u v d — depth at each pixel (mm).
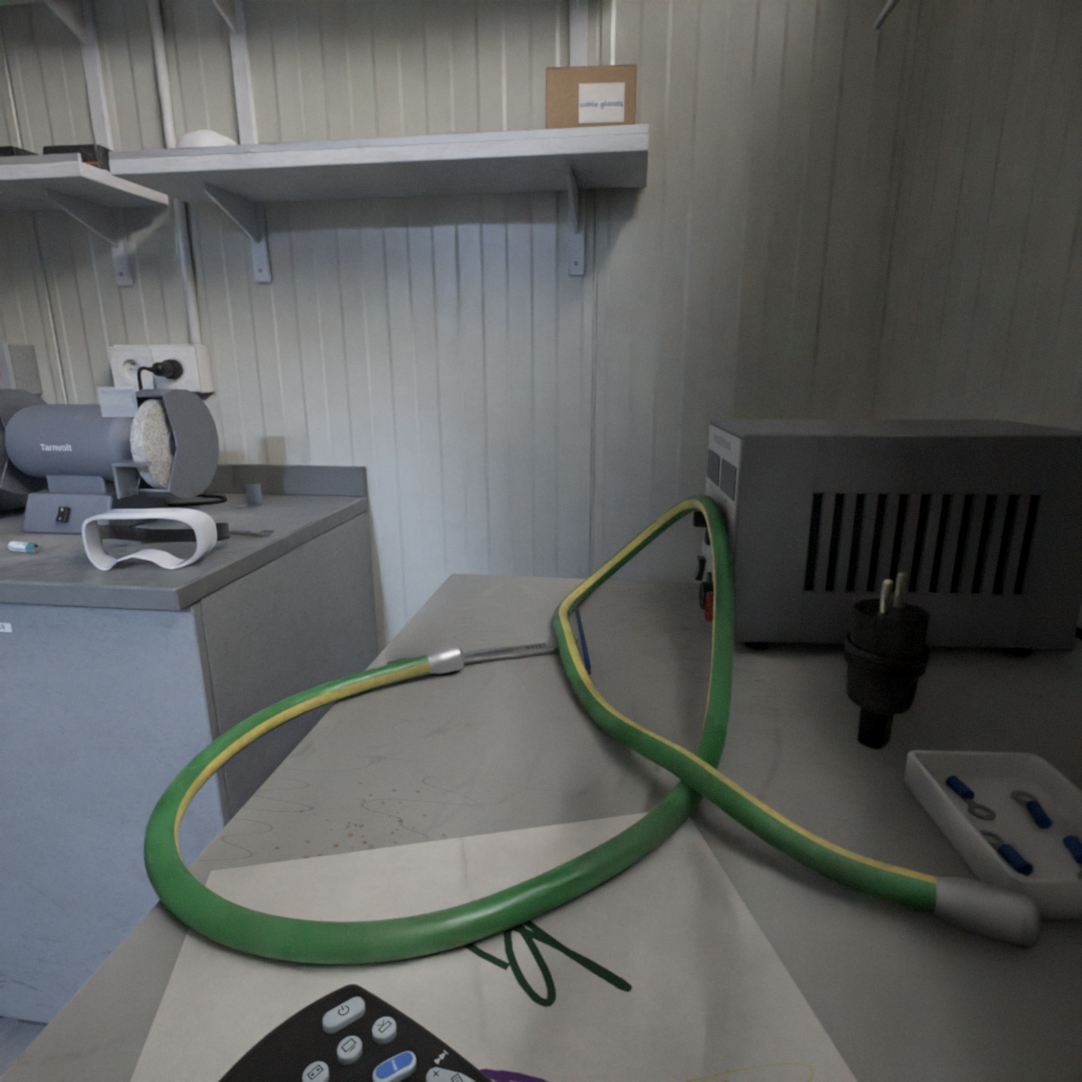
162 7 1198
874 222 1129
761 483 459
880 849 295
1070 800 309
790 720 402
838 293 1163
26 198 1211
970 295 856
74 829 956
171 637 853
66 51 1239
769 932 252
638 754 367
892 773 349
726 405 1235
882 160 1105
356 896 268
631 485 1296
